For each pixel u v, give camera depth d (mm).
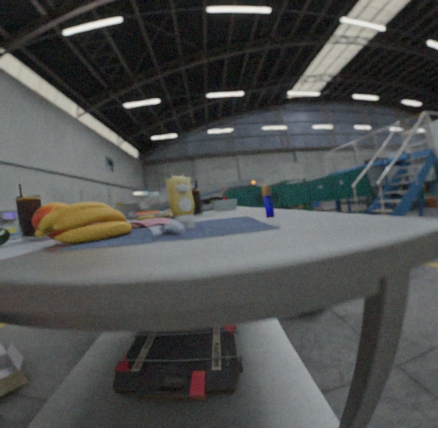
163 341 721
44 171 5843
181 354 632
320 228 254
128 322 181
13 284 127
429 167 3302
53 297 130
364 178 5118
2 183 4077
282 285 142
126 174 13842
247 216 600
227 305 140
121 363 567
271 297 142
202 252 199
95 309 133
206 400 422
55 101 6298
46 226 325
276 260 146
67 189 7114
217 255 181
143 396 419
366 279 148
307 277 144
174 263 166
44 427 242
